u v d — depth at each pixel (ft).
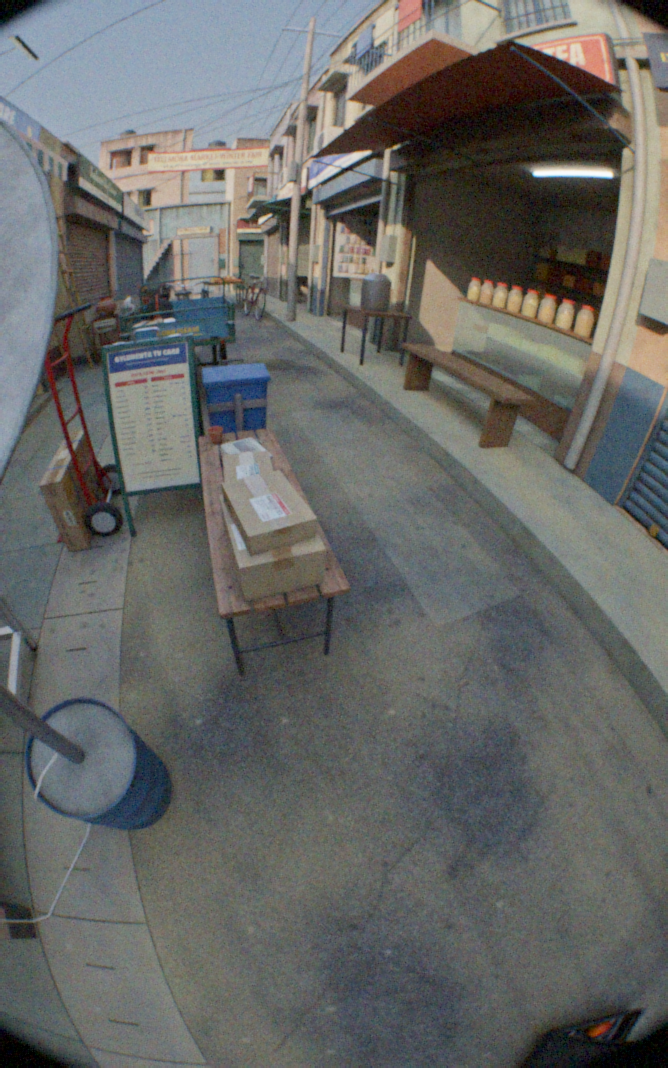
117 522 5.371
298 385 11.640
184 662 3.951
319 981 1.408
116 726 2.308
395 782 3.051
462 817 2.727
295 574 2.917
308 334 17.017
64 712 2.289
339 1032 0.893
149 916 1.714
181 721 3.384
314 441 8.420
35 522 5.613
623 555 5.217
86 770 1.957
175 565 5.140
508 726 3.493
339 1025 0.971
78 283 14.765
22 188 0.550
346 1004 1.190
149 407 4.841
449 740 3.401
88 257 15.623
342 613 4.705
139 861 2.143
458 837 2.564
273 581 2.872
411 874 2.299
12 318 0.653
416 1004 1.139
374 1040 0.786
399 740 3.411
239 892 2.093
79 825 2.252
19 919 1.041
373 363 12.921
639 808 2.395
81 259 14.546
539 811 2.668
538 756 3.170
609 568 4.943
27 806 2.199
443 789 2.976
